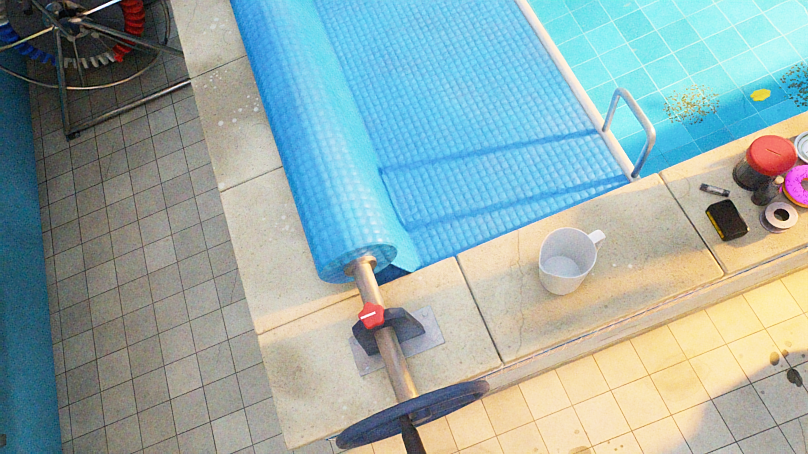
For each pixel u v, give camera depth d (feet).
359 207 3.830
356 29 5.941
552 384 6.582
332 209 3.805
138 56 9.859
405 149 5.275
